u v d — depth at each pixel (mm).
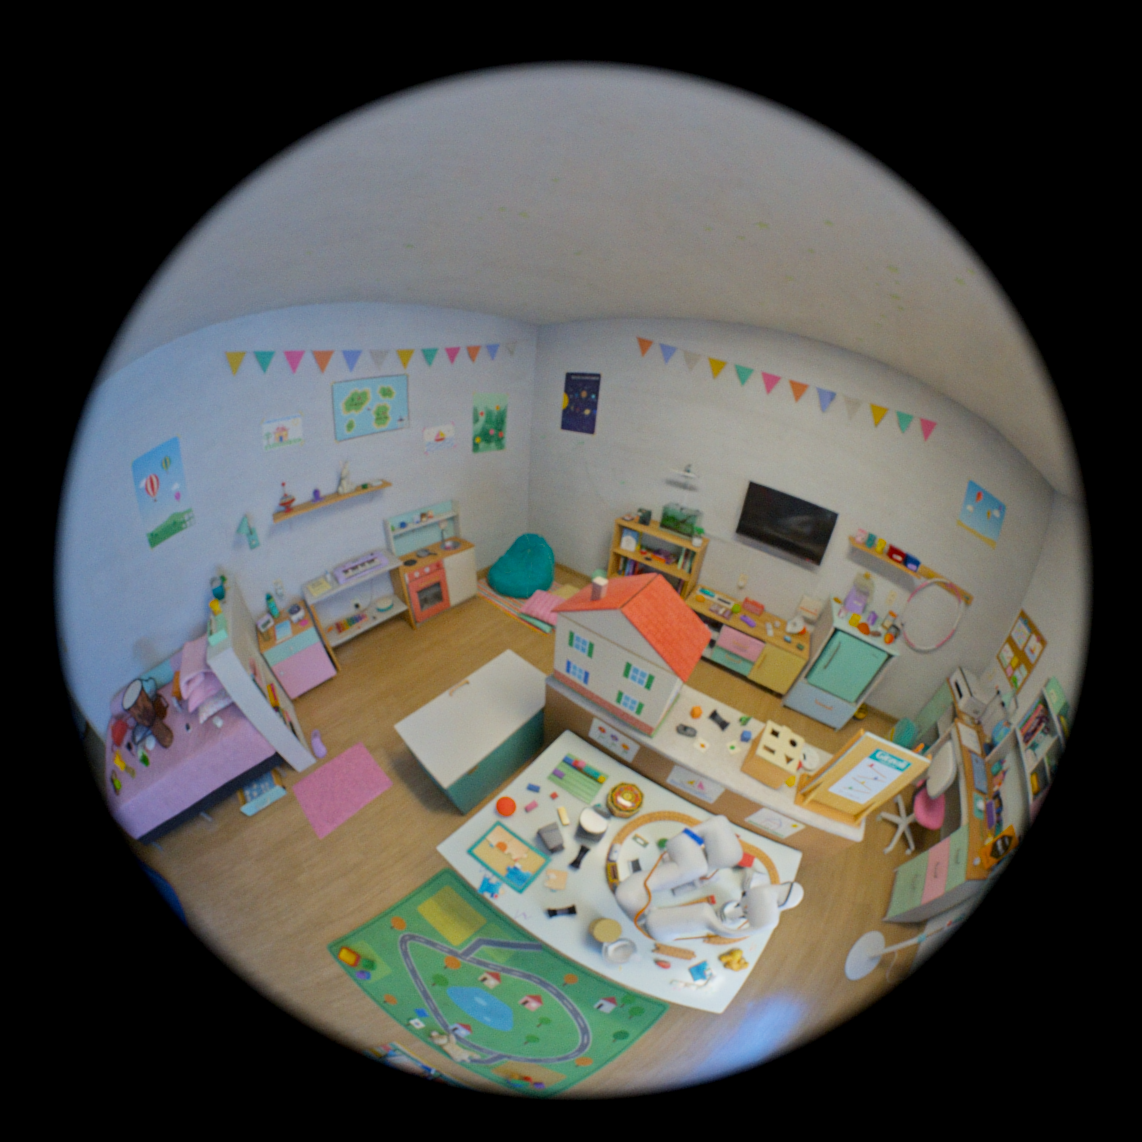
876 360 1088
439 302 1659
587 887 714
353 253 652
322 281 789
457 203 511
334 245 518
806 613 2077
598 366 2438
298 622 1639
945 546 1176
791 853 726
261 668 1234
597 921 547
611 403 2529
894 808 1049
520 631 2702
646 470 2602
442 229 683
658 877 592
